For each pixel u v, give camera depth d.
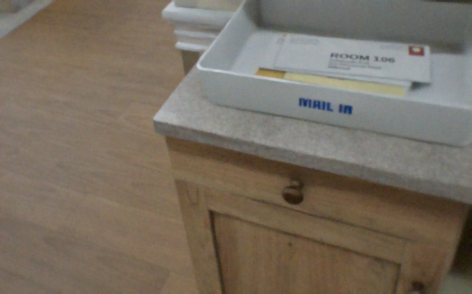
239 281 0.973
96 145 1.966
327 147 0.650
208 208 0.856
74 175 1.835
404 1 0.823
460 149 0.624
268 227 0.829
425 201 0.645
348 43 0.812
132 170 1.827
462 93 0.710
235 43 0.843
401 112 0.619
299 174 0.712
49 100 2.265
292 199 0.700
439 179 0.587
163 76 2.343
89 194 1.746
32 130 2.089
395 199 0.664
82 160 1.900
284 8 0.915
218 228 0.893
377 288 0.807
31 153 1.964
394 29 0.853
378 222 0.704
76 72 2.449
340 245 0.769
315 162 0.649
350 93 0.629
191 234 0.929
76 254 1.538
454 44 0.820
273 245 0.854
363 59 0.768
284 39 0.843
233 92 0.712
